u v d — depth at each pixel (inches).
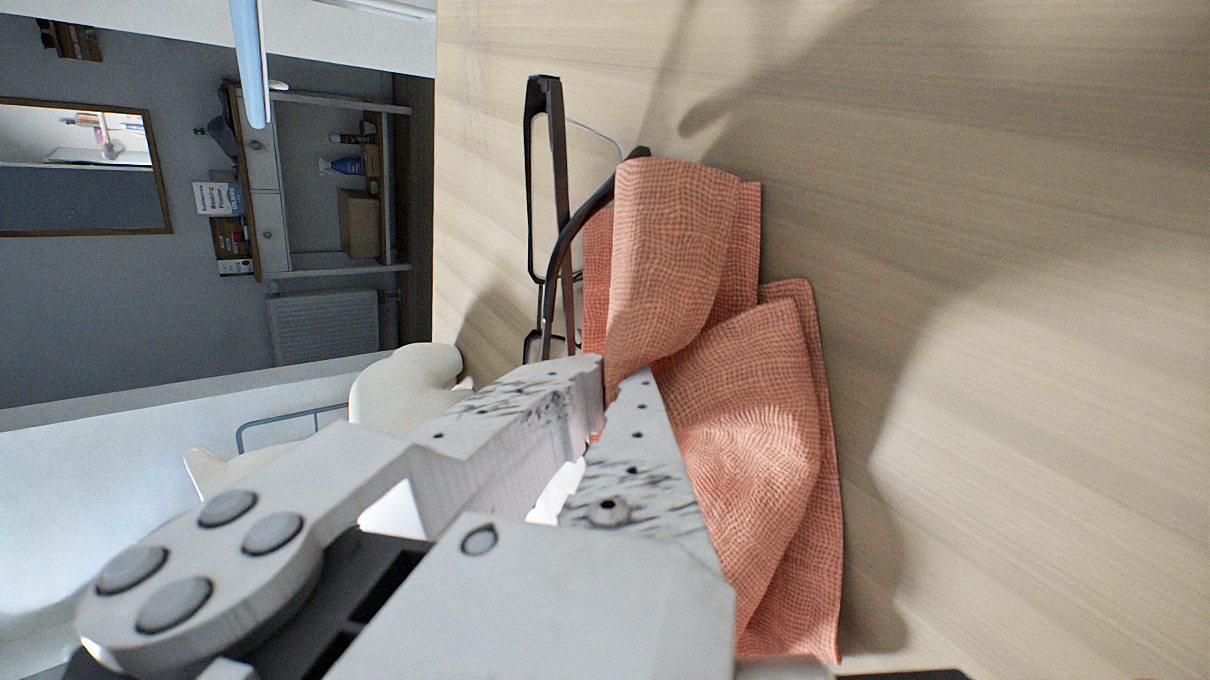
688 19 5.26
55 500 56.03
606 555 2.17
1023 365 3.46
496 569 2.17
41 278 98.06
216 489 8.35
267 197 102.26
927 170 3.75
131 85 94.13
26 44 85.06
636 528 2.62
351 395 10.37
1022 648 3.71
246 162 97.91
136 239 103.75
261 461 8.67
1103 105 2.99
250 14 35.24
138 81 94.43
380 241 120.29
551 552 2.22
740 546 4.77
